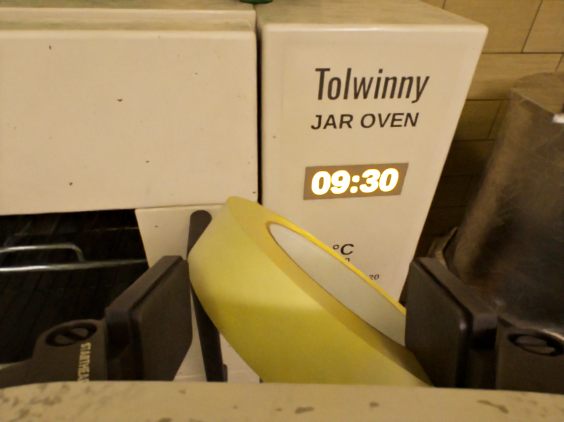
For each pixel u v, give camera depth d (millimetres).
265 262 101
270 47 208
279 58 212
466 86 237
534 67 805
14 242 637
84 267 350
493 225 614
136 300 85
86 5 229
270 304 97
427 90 235
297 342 93
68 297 563
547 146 504
